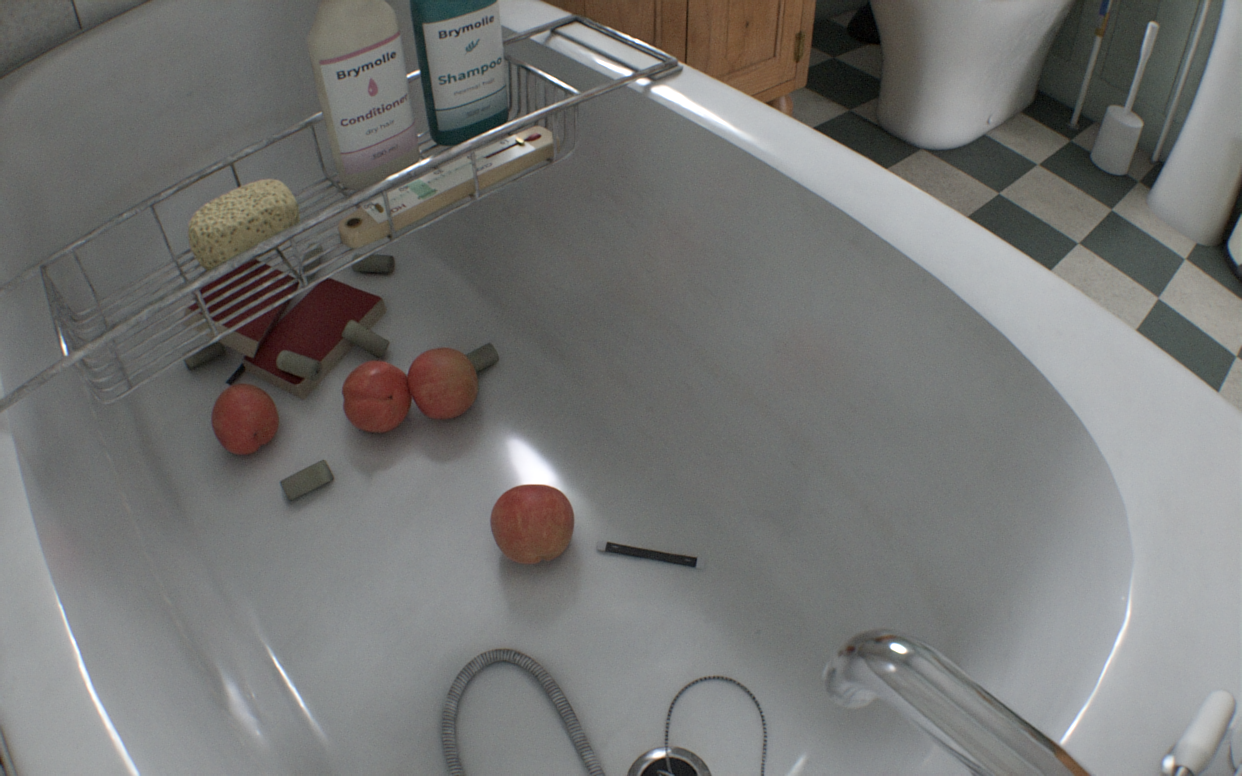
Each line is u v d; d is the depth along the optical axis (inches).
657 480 35.66
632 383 36.43
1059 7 57.65
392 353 40.82
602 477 35.79
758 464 31.76
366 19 22.16
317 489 35.29
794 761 27.10
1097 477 16.86
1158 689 12.63
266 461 36.29
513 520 30.83
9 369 19.82
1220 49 48.21
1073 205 60.28
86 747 11.95
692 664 29.99
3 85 32.97
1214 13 53.48
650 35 49.75
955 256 20.90
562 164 32.97
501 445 36.96
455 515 34.48
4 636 13.26
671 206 28.79
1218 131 51.77
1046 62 71.45
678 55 52.07
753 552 32.92
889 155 63.88
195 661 22.73
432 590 32.08
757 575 32.43
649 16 48.65
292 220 23.97
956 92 60.05
